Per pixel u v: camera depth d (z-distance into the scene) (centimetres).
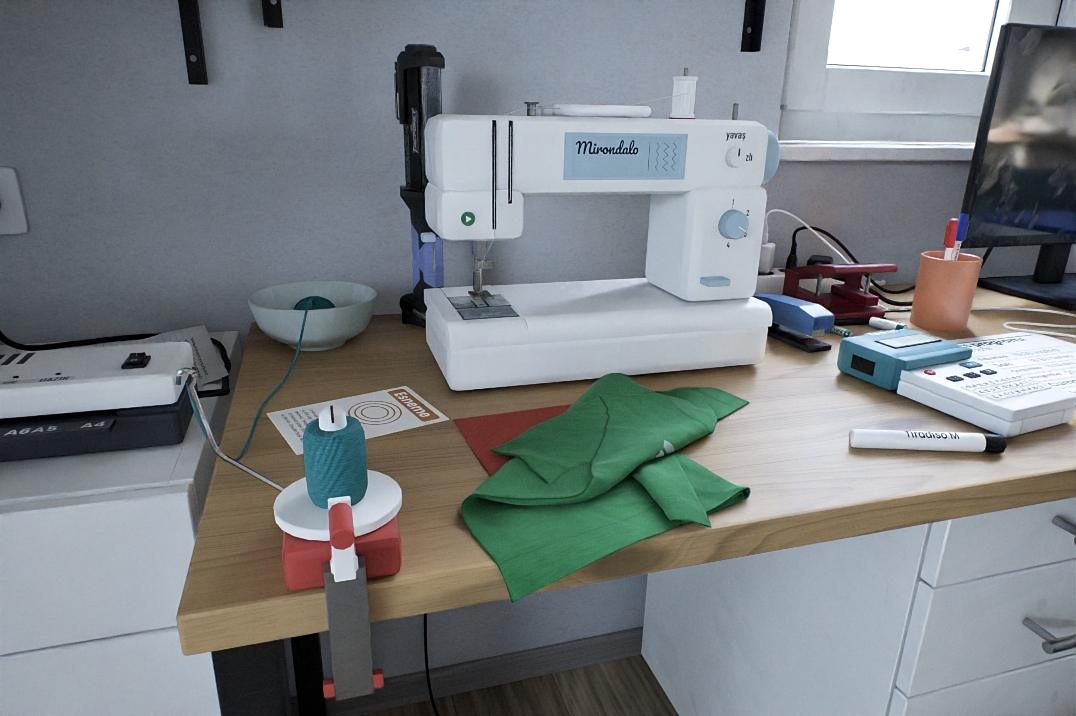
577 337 74.2
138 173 91.1
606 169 72.6
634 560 49.4
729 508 53.2
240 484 55.1
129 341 93.3
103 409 62.5
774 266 123.8
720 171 76.5
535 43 100.3
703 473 57.1
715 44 108.1
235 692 46.3
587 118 71.9
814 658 84.8
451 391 74.2
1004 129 106.3
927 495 56.1
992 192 109.4
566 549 47.4
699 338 78.7
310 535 42.6
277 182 96.2
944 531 65.3
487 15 97.3
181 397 66.0
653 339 77.0
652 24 104.3
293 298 92.0
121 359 66.7
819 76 121.5
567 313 75.3
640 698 131.4
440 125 67.6
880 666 74.3
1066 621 75.2
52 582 57.1
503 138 68.7
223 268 97.6
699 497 53.6
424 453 60.7
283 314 79.9
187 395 68.7
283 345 87.3
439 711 127.6
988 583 69.2
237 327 100.7
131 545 58.0
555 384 76.7
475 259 78.0
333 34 92.6
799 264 125.2
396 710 127.6
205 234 95.6
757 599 95.6
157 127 90.1
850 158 117.9
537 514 51.1
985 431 67.4
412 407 69.7
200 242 95.8
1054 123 108.7
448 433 64.5
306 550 42.2
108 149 89.3
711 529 50.7
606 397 67.1
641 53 105.2
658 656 127.8
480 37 97.9
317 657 108.9
